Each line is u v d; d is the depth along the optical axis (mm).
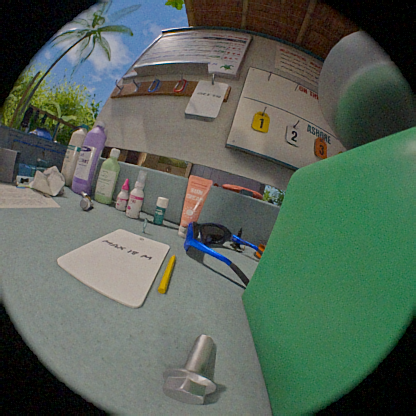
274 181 388
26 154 712
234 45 370
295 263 76
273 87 361
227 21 395
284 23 269
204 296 127
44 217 111
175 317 88
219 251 285
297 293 61
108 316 60
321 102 89
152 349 51
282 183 386
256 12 249
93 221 199
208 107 351
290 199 113
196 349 53
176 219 399
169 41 391
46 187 174
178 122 405
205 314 101
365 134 67
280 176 386
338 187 58
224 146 396
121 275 109
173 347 58
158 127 409
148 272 133
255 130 370
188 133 403
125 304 79
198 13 330
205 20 402
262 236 383
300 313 50
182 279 148
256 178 391
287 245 94
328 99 73
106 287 84
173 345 60
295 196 106
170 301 105
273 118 365
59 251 85
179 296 116
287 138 347
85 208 226
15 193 78
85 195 298
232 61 374
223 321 96
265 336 63
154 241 223
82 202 217
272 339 55
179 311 96
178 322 83
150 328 68
